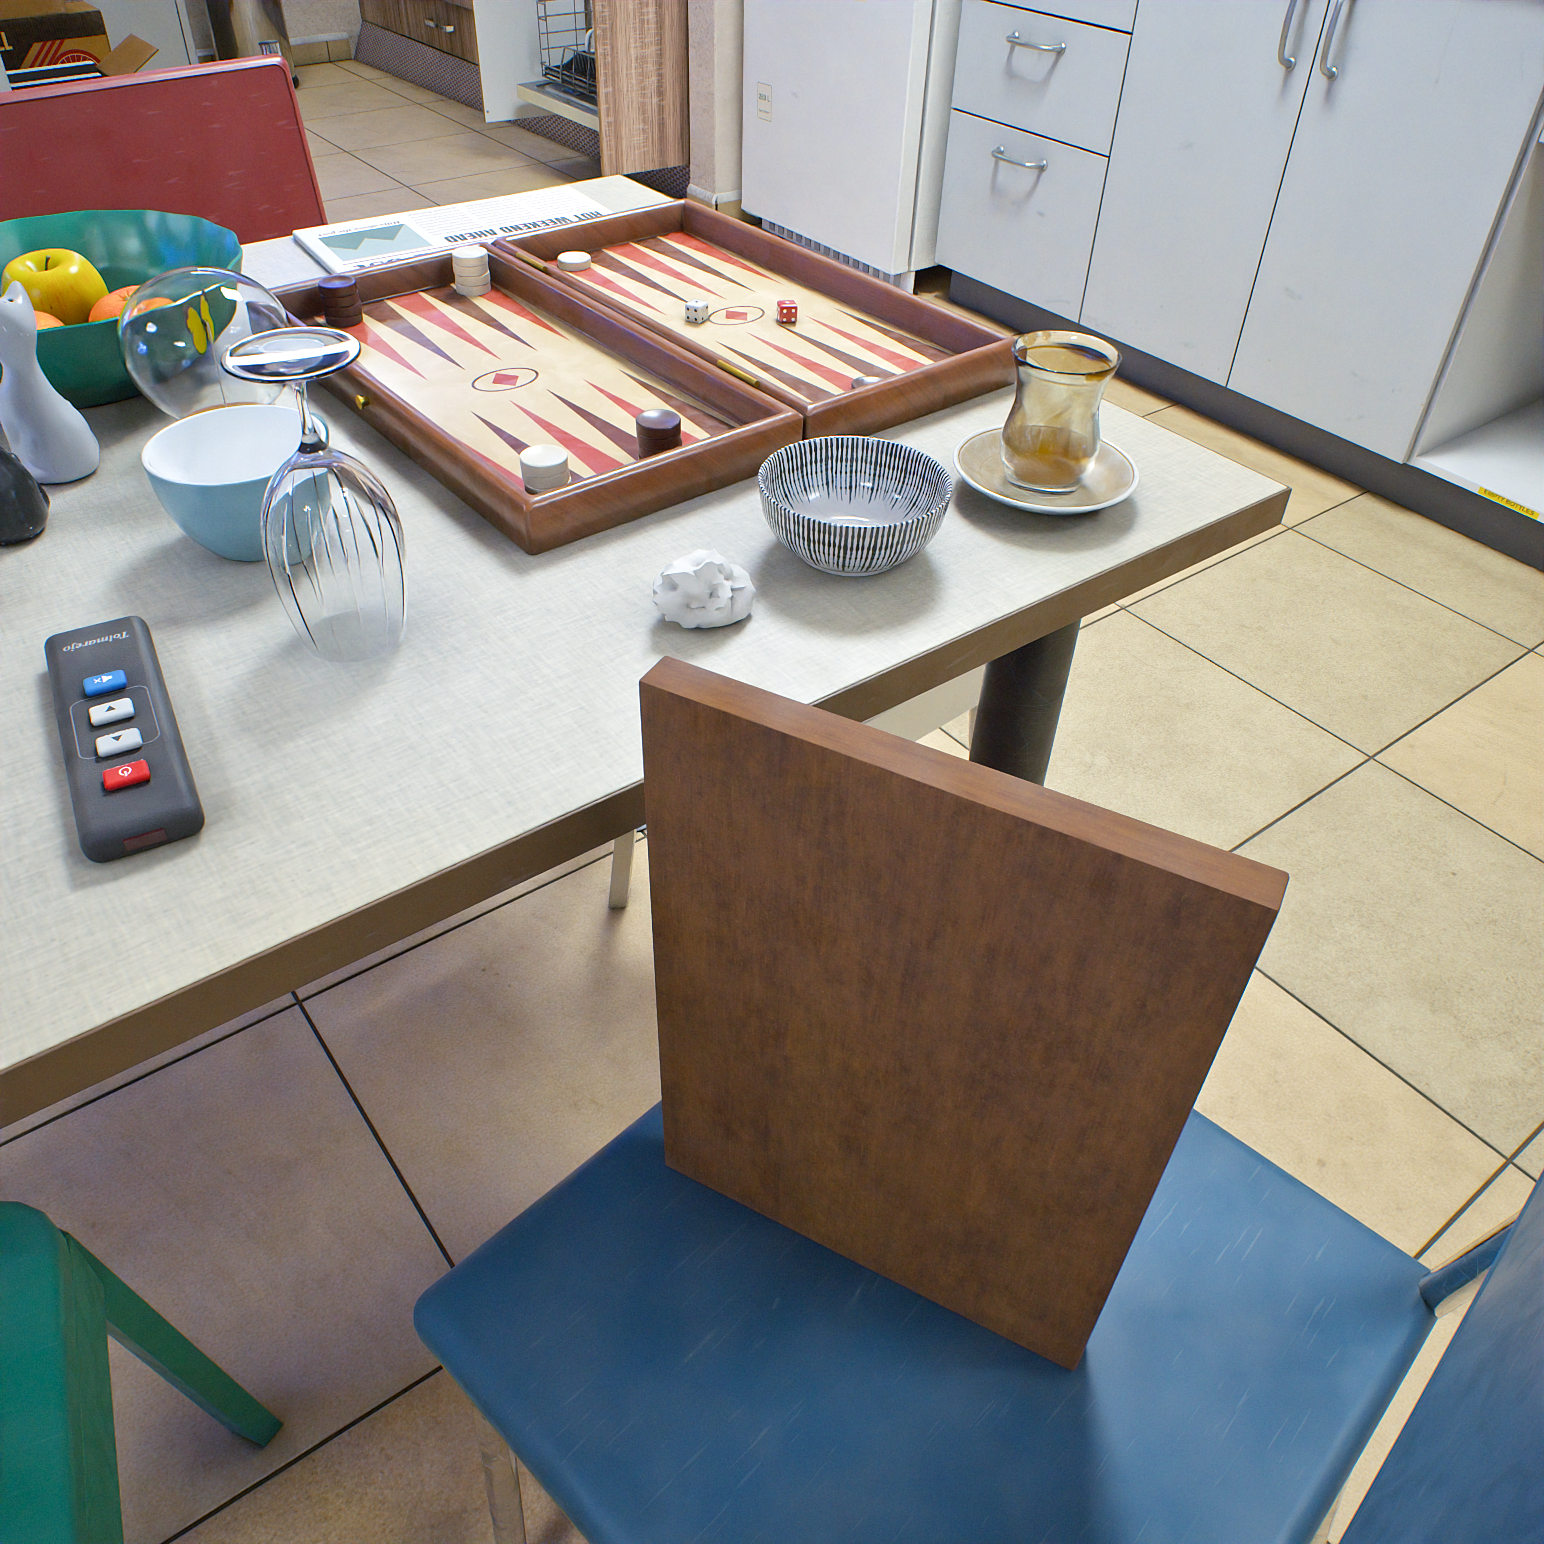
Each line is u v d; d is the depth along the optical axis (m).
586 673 0.605
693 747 0.477
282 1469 1.006
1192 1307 0.638
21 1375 0.643
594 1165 0.694
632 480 0.701
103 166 1.249
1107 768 1.703
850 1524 0.557
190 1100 1.268
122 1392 1.046
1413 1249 1.174
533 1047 1.331
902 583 0.674
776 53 2.942
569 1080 1.300
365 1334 1.091
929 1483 0.571
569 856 0.544
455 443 0.717
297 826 0.520
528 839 0.522
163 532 0.697
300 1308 1.107
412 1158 1.226
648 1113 0.723
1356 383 2.207
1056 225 2.604
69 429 0.723
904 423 0.823
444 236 1.067
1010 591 0.670
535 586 0.663
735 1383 0.604
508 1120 1.262
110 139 1.243
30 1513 0.593
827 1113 0.581
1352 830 1.620
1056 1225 0.544
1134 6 2.265
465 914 1.473
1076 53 2.403
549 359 0.869
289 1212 1.178
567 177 3.740
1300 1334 0.628
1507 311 2.101
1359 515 2.264
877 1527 0.556
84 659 0.577
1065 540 0.713
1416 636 1.968
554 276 0.935
